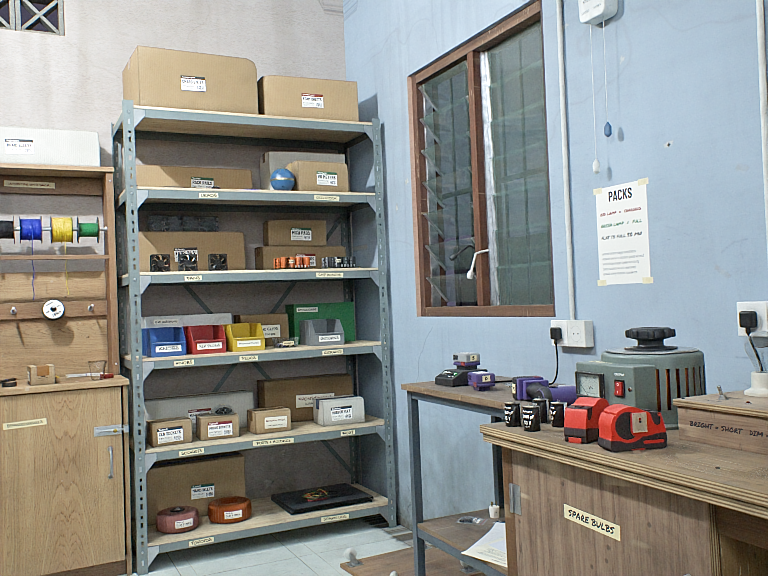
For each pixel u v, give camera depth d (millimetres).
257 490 4046
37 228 3460
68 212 3703
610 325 2472
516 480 1707
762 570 1281
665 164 2249
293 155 3986
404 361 3794
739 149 2023
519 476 1696
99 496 3263
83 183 3707
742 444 1387
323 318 4040
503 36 3053
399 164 3787
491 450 3115
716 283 2098
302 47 4252
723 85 2064
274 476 4088
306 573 3248
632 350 1739
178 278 3442
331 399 3843
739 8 2016
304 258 3788
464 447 3303
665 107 2244
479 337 3172
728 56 2048
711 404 1436
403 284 3782
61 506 3200
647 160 2311
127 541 3324
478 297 3213
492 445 3018
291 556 3472
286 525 3613
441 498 3497
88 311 3678
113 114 3809
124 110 3368
